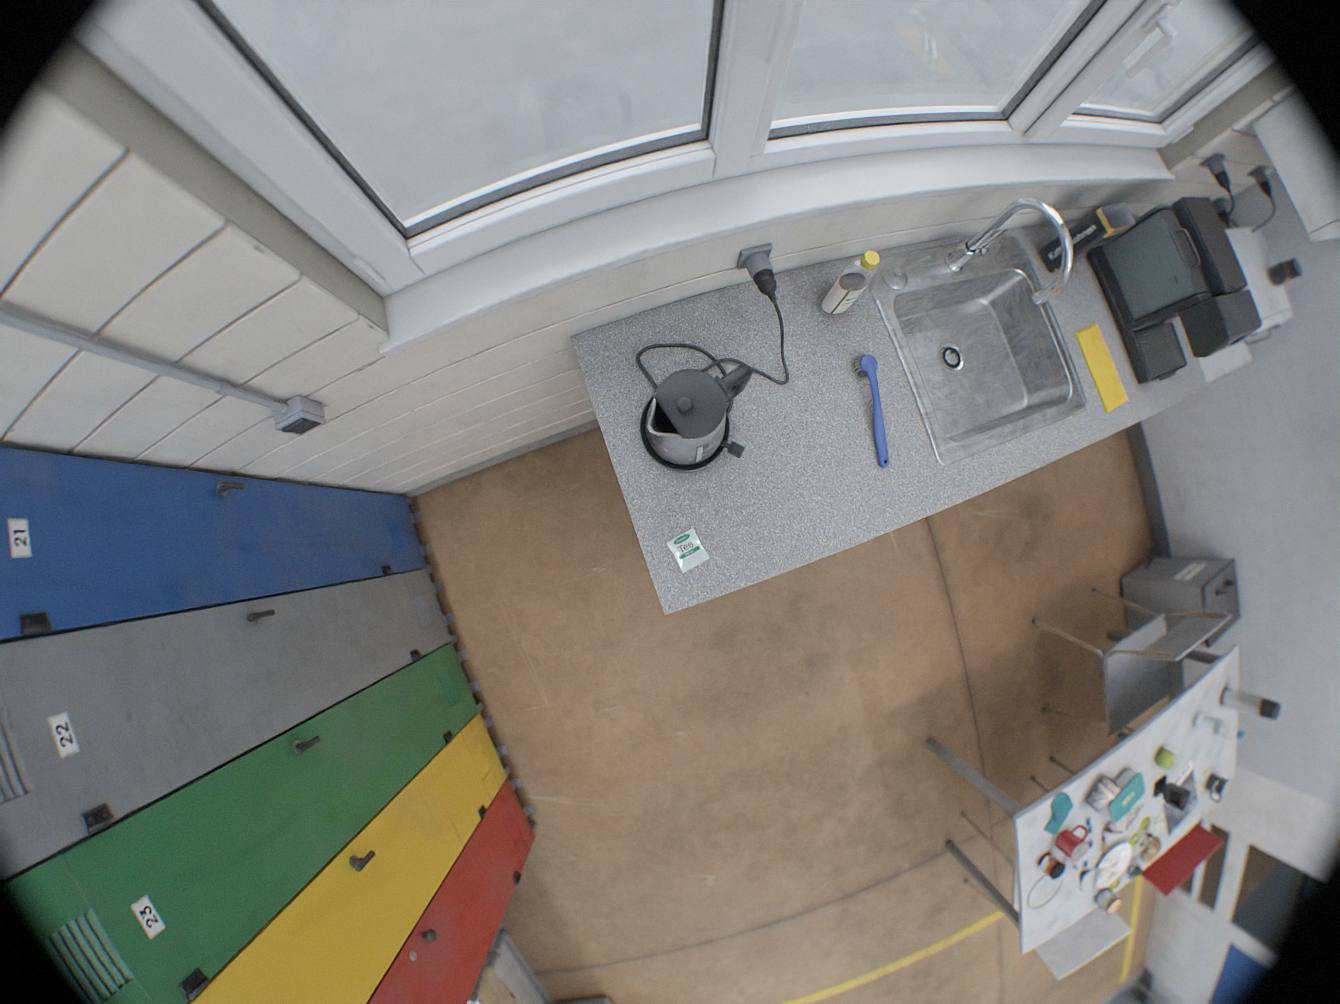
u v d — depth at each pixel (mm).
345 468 1260
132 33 148
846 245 966
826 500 1008
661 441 871
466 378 1031
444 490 1918
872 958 1847
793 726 1891
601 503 1918
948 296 1120
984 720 1890
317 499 1240
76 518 482
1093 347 1020
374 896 839
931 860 1867
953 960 1842
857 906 1860
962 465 1011
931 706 1893
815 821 1876
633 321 1020
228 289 441
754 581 1003
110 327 362
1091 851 1142
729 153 655
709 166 678
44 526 416
